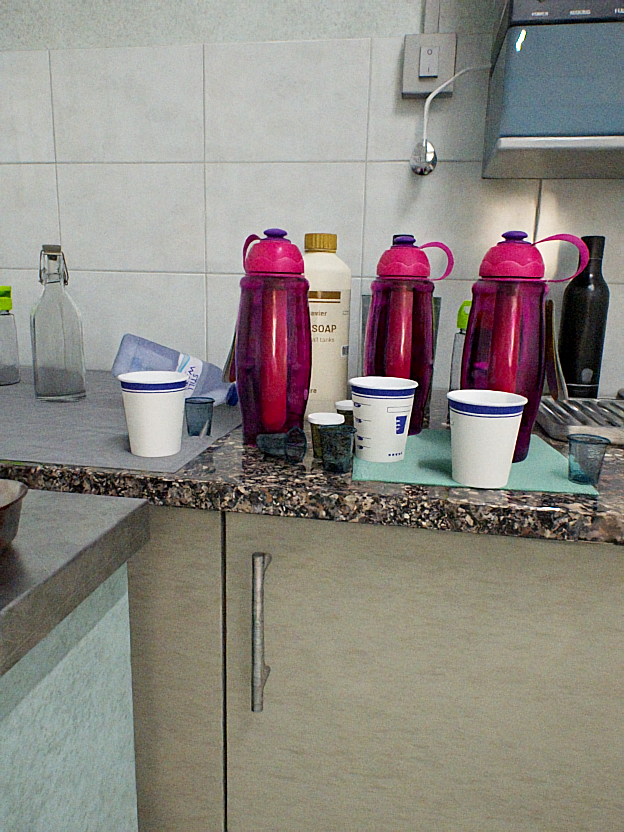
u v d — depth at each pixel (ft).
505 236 2.046
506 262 1.992
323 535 1.972
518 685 1.968
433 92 3.280
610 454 2.293
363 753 2.115
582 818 2.028
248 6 3.476
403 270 2.332
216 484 1.855
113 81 3.667
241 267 3.770
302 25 3.450
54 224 3.912
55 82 3.726
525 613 1.914
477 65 3.330
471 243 3.522
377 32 3.395
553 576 1.875
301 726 2.134
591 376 3.201
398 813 2.142
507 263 1.991
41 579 1.217
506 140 2.716
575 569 1.859
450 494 1.792
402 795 2.124
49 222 3.915
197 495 1.873
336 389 2.726
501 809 2.071
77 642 1.492
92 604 1.554
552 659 1.931
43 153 3.828
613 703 1.927
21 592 1.164
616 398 3.570
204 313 3.870
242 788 2.229
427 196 3.510
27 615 1.165
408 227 3.561
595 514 1.685
